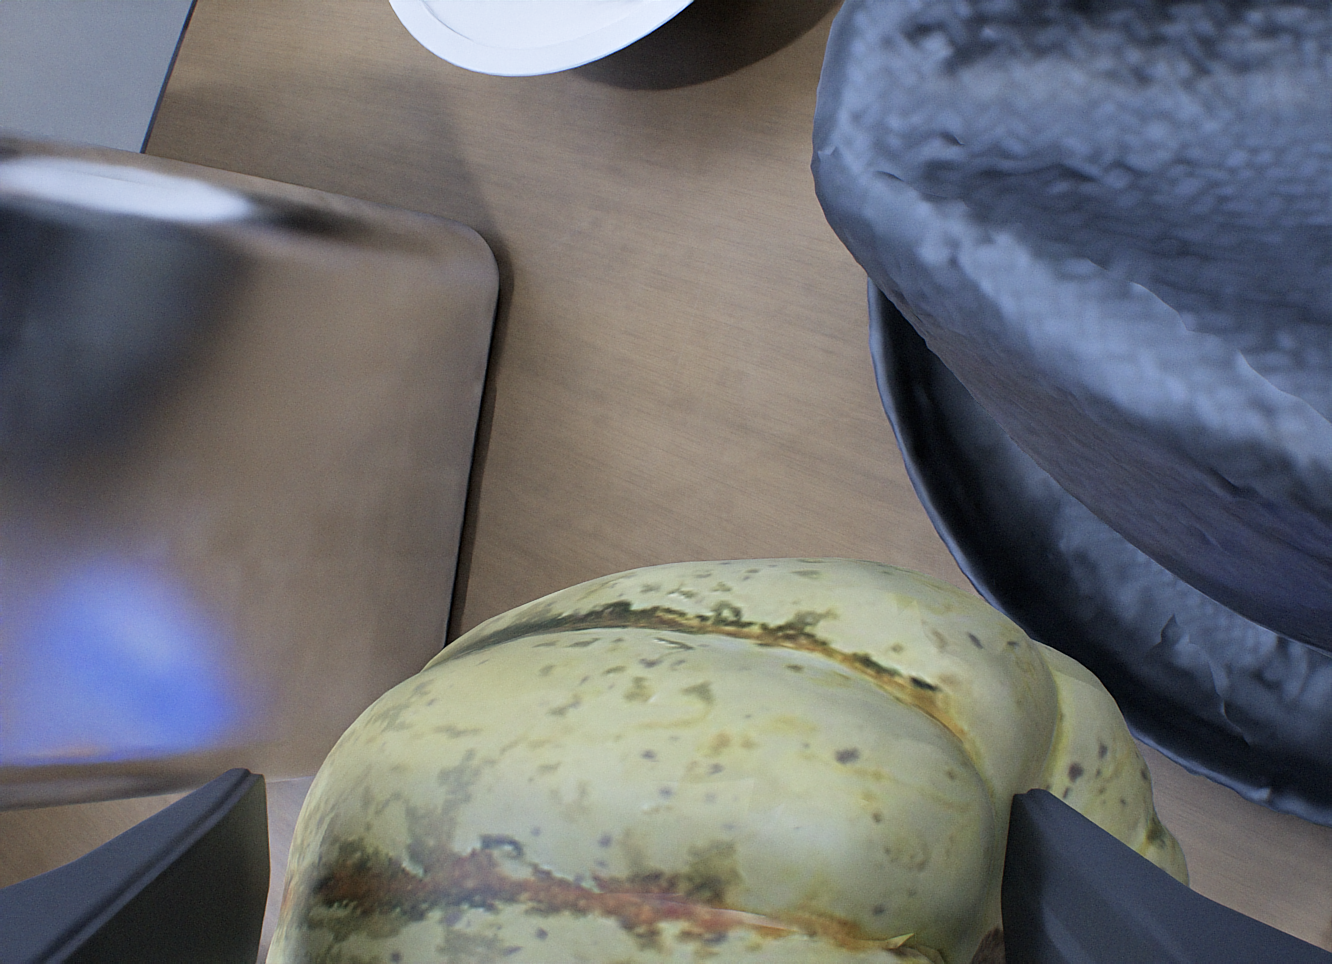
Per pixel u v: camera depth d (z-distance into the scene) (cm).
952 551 29.1
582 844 11.0
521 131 39.5
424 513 38.0
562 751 11.5
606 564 36.9
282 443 34.4
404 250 36.4
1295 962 8.3
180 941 10.1
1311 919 25.6
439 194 41.3
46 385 29.5
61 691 30.7
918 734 11.4
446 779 11.9
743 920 10.5
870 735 11.2
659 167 36.5
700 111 35.9
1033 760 12.7
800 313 33.8
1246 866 26.6
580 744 11.5
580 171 38.1
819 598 12.9
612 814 11.0
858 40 19.9
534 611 14.5
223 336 32.6
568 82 38.6
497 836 11.4
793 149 34.1
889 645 12.4
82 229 29.5
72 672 30.9
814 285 33.6
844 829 10.6
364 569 36.8
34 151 29.0
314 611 35.8
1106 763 13.9
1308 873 25.8
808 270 33.7
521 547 38.6
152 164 31.6
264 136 46.7
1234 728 26.4
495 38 34.0
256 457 33.9
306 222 34.2
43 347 29.3
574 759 11.4
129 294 30.6
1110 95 18.5
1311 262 16.2
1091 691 14.2
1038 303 17.2
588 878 10.9
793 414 33.8
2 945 8.2
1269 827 26.4
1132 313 16.4
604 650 12.5
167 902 9.9
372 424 36.3
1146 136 18.3
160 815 11.0
